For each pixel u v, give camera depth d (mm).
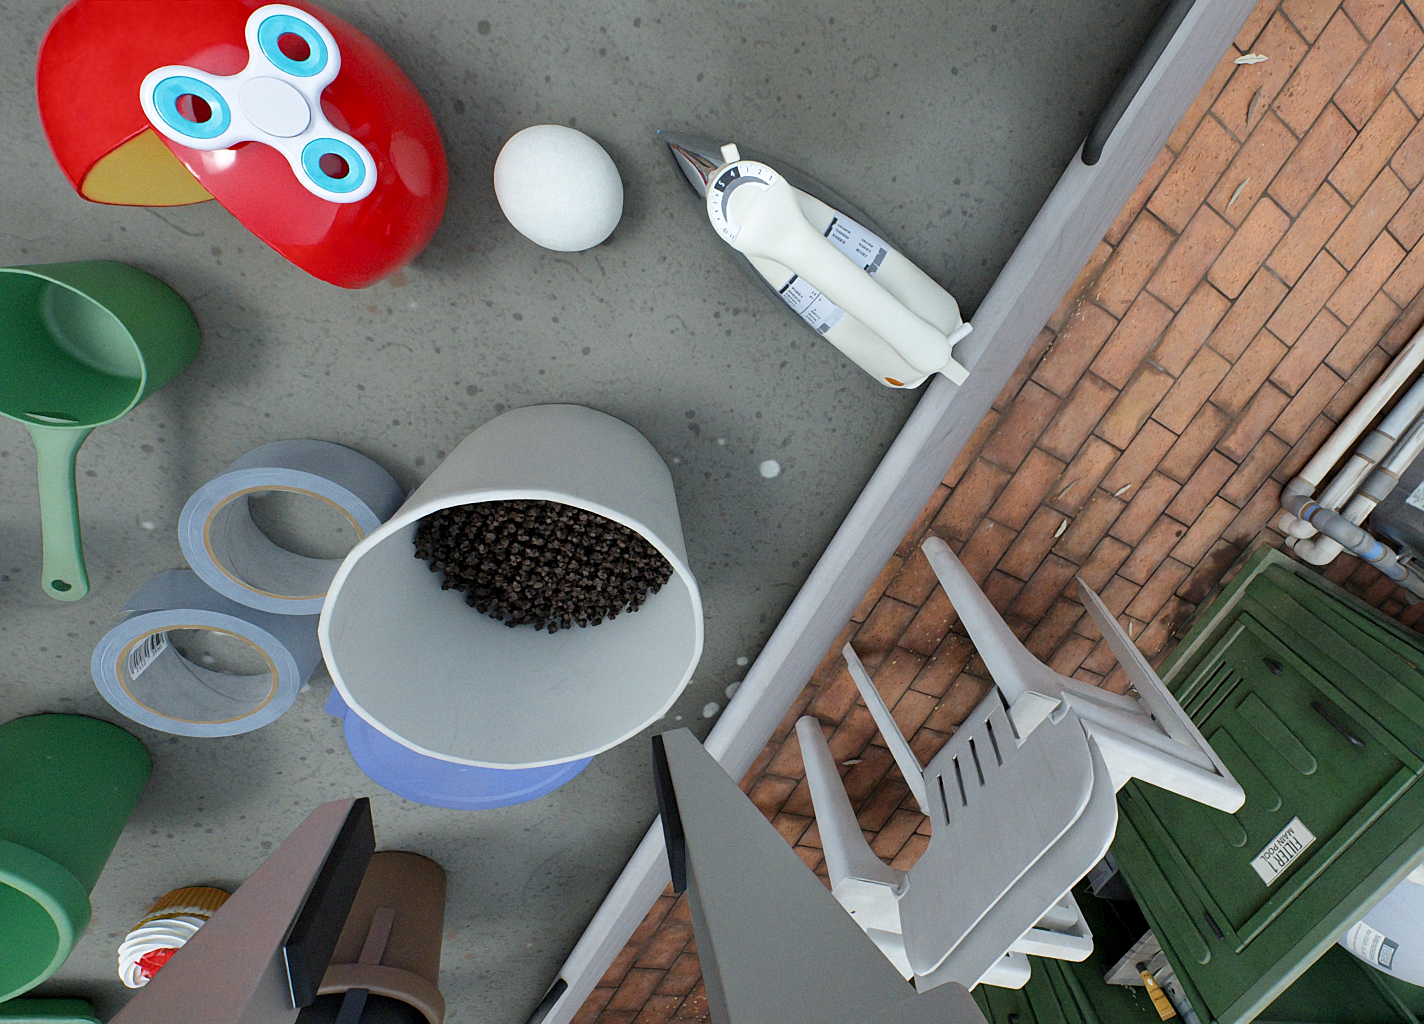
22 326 371
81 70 266
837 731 1829
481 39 383
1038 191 506
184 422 426
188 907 558
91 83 268
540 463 376
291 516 467
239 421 434
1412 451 1779
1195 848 1795
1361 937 1787
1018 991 1993
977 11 443
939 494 1580
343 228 315
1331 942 1490
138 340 351
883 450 567
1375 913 1738
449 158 403
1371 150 1483
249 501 456
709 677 623
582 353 471
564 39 393
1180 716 1370
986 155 484
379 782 564
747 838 106
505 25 383
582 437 429
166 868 561
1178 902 1762
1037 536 1715
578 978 657
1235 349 1622
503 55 389
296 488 418
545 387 474
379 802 588
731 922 90
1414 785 1462
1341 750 1602
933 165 478
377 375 443
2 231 365
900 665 1785
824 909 92
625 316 468
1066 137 494
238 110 272
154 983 82
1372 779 1527
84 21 267
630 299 464
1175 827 1863
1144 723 1419
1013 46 458
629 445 461
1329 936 1482
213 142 271
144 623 429
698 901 96
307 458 428
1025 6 449
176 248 388
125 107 271
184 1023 76
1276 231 1509
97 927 568
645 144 426
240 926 90
